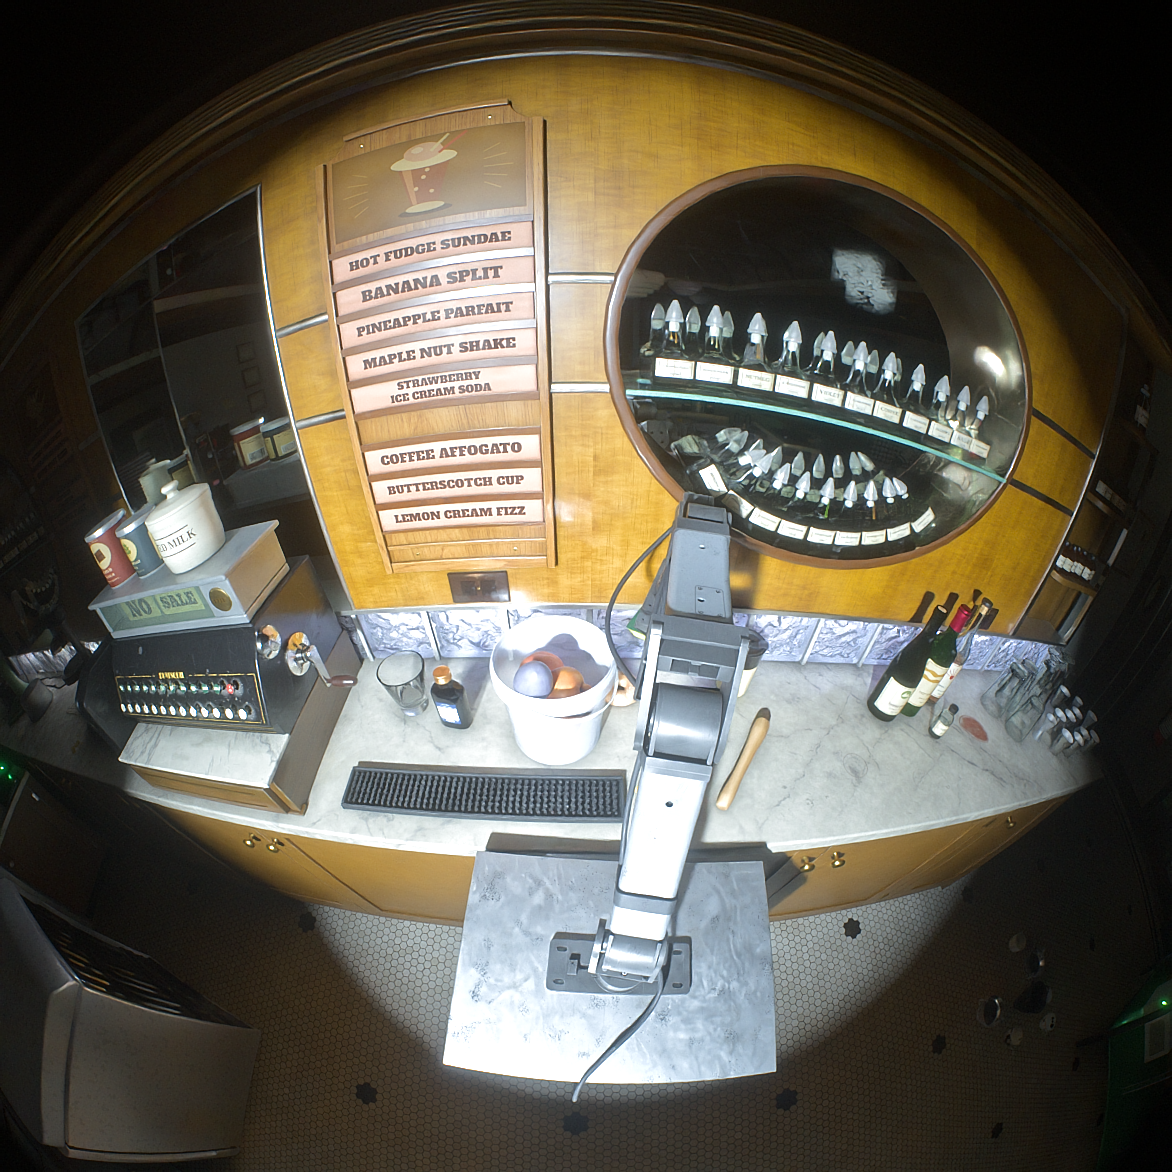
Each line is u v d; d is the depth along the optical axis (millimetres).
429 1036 1140
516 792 740
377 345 456
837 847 779
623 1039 438
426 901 1114
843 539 720
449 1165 807
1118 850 1180
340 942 1342
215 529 528
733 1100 966
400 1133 871
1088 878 1160
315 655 701
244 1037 915
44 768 835
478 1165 819
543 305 432
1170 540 467
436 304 423
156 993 737
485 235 350
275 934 1322
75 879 1052
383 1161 779
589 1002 485
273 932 1326
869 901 1260
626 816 450
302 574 695
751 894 578
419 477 629
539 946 538
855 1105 855
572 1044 445
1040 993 819
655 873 404
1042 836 1425
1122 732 1470
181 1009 754
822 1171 692
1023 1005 828
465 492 653
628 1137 905
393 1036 1125
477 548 739
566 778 749
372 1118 895
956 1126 624
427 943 1375
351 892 1108
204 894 1378
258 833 817
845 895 1157
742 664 331
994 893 1300
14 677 789
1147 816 1226
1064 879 1219
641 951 409
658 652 349
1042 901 1189
